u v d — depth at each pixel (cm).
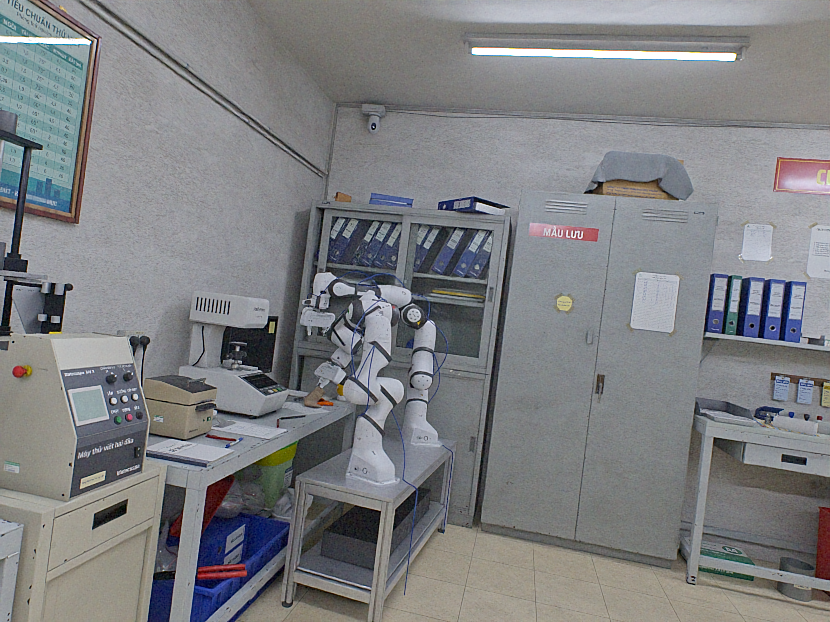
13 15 144.7
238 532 223.3
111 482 127.7
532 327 291.3
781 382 304.1
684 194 284.7
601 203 286.3
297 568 202.2
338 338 254.7
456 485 300.5
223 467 158.4
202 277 243.6
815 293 305.2
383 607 209.2
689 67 262.0
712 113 310.0
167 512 239.3
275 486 266.8
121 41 182.5
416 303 348.5
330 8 249.0
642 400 279.3
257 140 275.9
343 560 210.6
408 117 355.1
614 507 280.3
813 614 248.4
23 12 147.3
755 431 259.5
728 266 314.4
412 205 319.1
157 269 213.6
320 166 358.2
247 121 261.1
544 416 288.6
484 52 254.9
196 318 222.2
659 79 277.6
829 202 305.3
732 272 313.9
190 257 233.3
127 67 186.3
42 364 117.2
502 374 293.6
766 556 305.9
